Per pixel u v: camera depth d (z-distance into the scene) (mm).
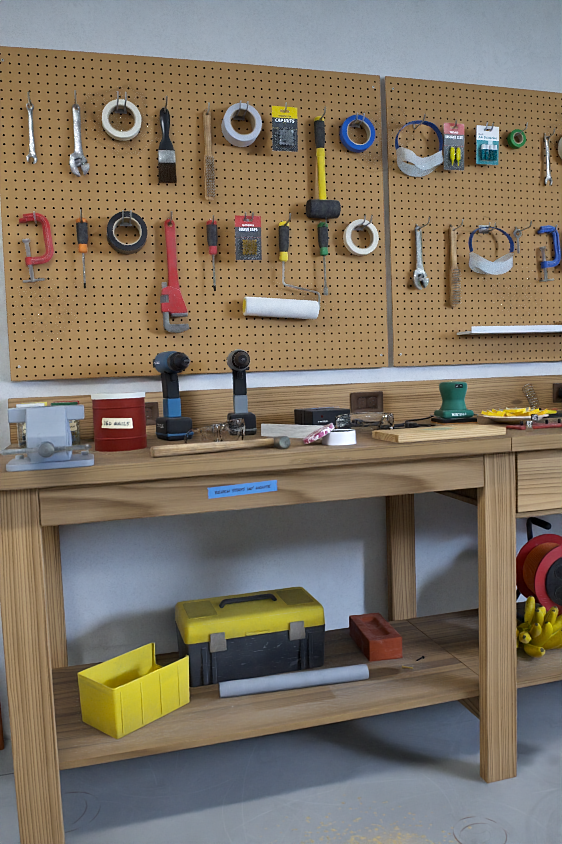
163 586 2137
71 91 1956
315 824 1604
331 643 2093
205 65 2053
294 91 2130
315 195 2168
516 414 1971
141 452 1599
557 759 1826
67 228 1976
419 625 2211
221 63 2065
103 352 2024
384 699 1722
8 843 1565
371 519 2312
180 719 1658
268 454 1473
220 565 2182
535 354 2417
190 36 2059
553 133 2327
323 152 2132
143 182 2025
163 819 1641
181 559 2147
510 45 2348
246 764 1867
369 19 2206
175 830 1599
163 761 1895
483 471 1674
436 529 2380
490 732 1724
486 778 1734
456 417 2067
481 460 1669
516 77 2361
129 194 2017
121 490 1444
